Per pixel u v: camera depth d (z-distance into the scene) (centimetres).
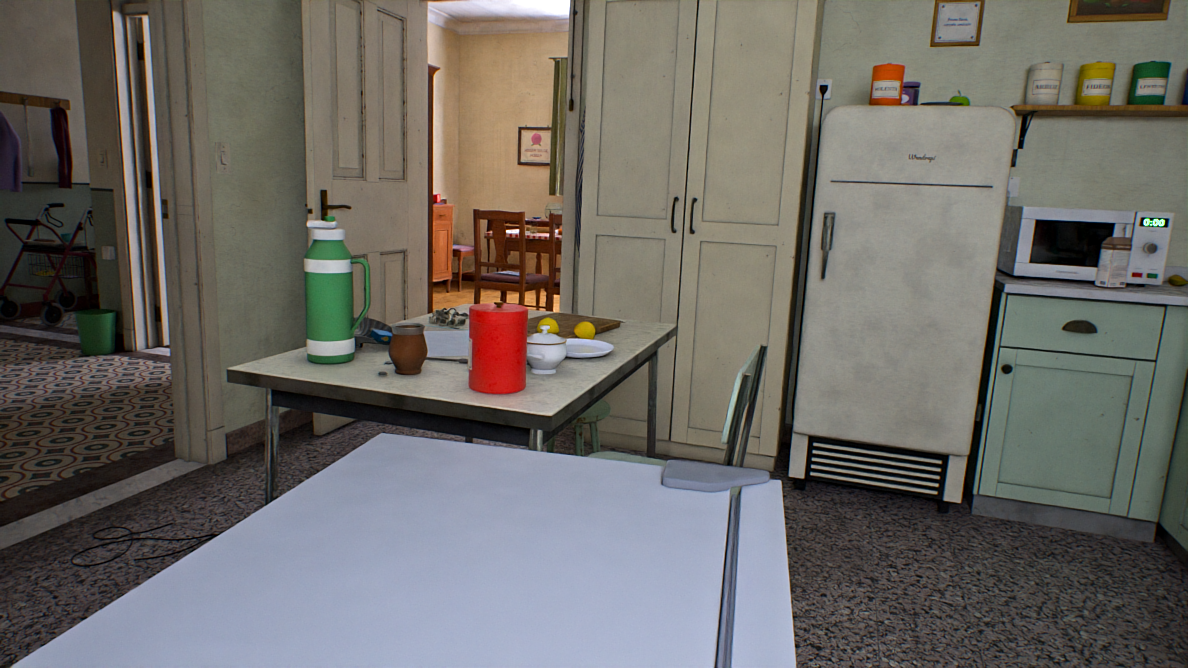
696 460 325.8
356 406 147.5
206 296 287.4
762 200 295.7
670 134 303.2
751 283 302.3
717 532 64.8
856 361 272.8
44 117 575.5
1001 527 271.0
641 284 317.4
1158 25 280.8
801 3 278.8
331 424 340.6
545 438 138.5
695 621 51.2
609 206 316.5
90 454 303.8
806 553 245.0
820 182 267.7
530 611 51.5
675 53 297.4
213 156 286.2
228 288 299.6
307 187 315.2
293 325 337.5
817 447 290.4
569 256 370.7
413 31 373.3
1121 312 250.0
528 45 822.4
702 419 318.3
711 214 303.1
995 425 268.2
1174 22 279.1
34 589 205.4
